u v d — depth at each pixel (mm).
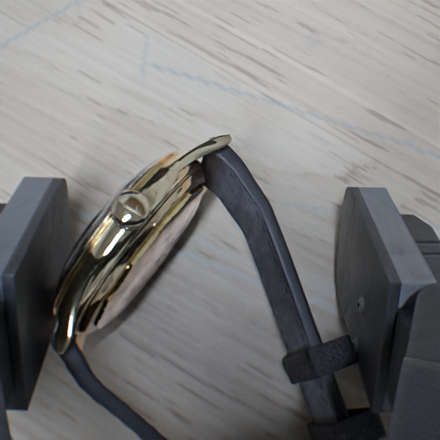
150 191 109
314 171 151
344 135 155
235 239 143
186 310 136
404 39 166
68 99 151
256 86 157
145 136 149
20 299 95
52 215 115
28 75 152
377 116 157
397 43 165
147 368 131
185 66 157
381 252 107
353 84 160
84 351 131
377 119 157
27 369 98
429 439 61
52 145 146
